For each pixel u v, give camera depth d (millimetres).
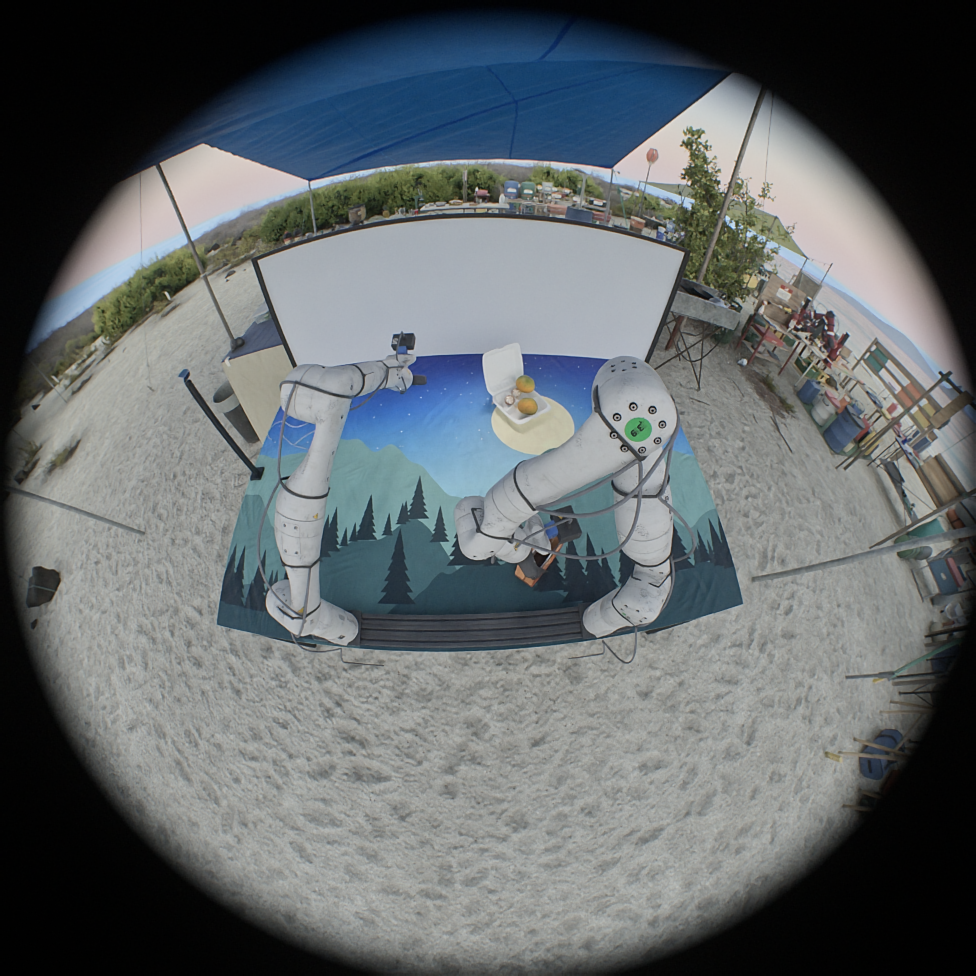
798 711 1122
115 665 989
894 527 1909
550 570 934
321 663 1377
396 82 900
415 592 885
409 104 1209
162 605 1351
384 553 941
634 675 1409
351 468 1096
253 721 1122
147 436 2208
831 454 2442
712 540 993
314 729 1177
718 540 994
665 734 1215
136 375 3102
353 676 1364
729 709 1238
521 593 897
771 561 1733
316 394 390
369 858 784
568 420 1247
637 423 285
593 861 813
